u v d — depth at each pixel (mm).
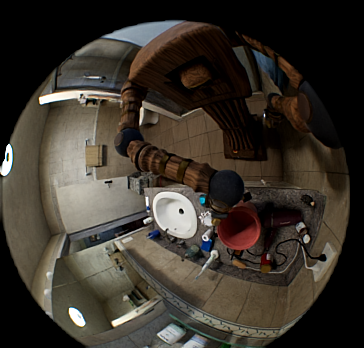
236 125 561
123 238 1082
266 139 779
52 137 730
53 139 761
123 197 1853
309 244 155
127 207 1908
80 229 1204
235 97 245
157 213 1002
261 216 389
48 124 547
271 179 855
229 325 162
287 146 484
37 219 522
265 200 378
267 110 199
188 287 463
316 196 160
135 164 229
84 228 1262
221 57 75
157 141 1999
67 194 1070
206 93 255
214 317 235
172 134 1699
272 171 828
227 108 380
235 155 946
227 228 436
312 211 184
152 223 1106
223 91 222
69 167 1149
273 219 308
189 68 143
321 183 124
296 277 154
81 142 1241
